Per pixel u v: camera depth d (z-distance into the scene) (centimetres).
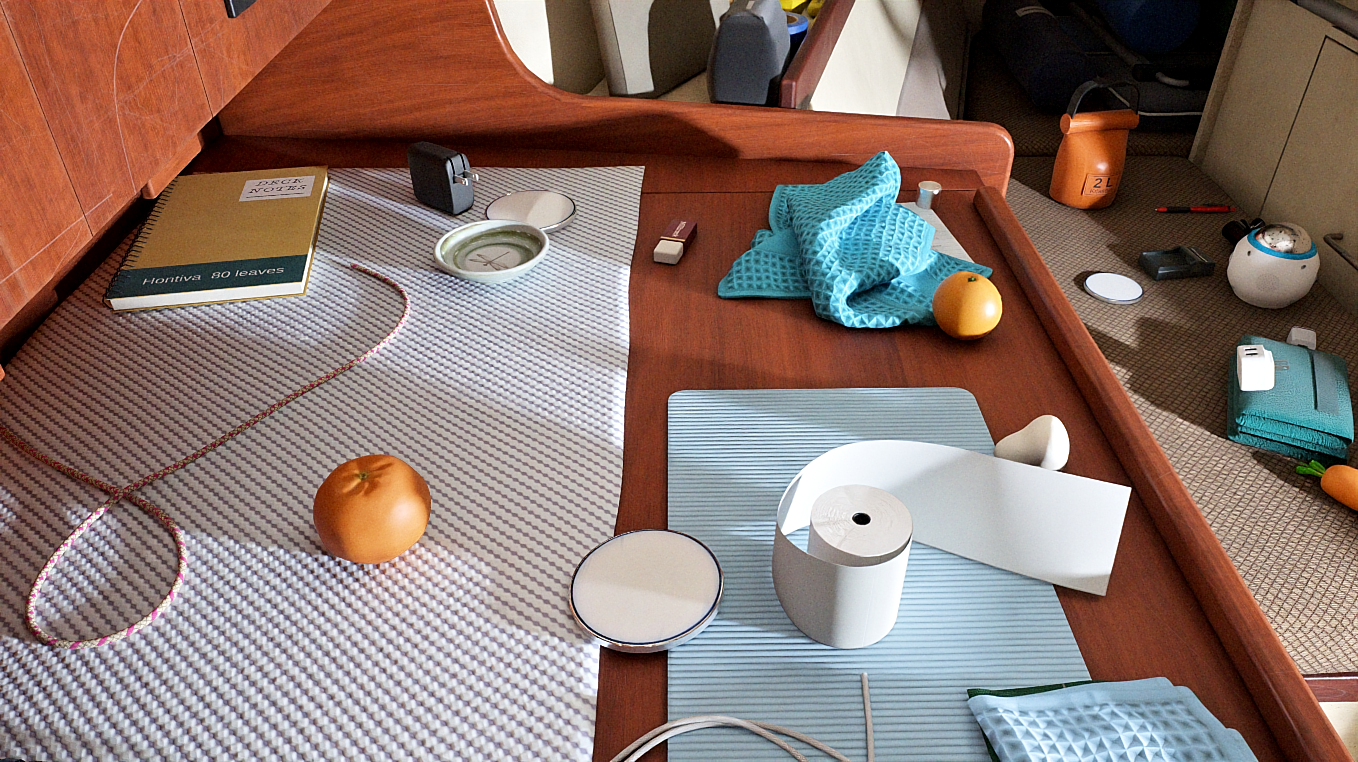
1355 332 138.6
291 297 79.4
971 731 46.4
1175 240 160.7
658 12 105.0
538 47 105.4
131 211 90.4
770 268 80.6
